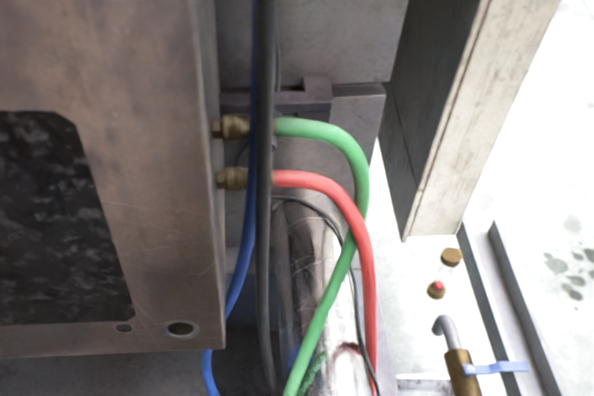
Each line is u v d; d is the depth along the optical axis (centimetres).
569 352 160.6
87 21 38.4
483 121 101.5
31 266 58.5
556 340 162.7
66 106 43.5
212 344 71.9
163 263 58.6
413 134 116.0
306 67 80.1
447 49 97.6
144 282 61.1
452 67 95.3
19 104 43.3
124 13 38.0
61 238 55.2
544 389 104.1
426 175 111.0
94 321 66.9
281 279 91.0
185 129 45.2
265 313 72.9
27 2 37.5
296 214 95.2
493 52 91.3
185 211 52.6
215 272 60.1
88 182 49.5
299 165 94.1
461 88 96.0
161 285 61.7
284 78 81.3
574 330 164.4
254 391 134.0
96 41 39.5
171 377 130.6
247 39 76.6
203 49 45.6
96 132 45.4
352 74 81.2
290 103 77.9
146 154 47.2
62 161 47.6
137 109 43.7
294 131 55.3
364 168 60.2
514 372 101.6
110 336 69.6
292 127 55.2
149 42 39.5
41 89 42.3
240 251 67.9
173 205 51.9
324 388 77.1
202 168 48.5
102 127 45.0
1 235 54.7
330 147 91.3
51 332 68.5
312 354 80.3
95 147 46.5
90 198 51.0
